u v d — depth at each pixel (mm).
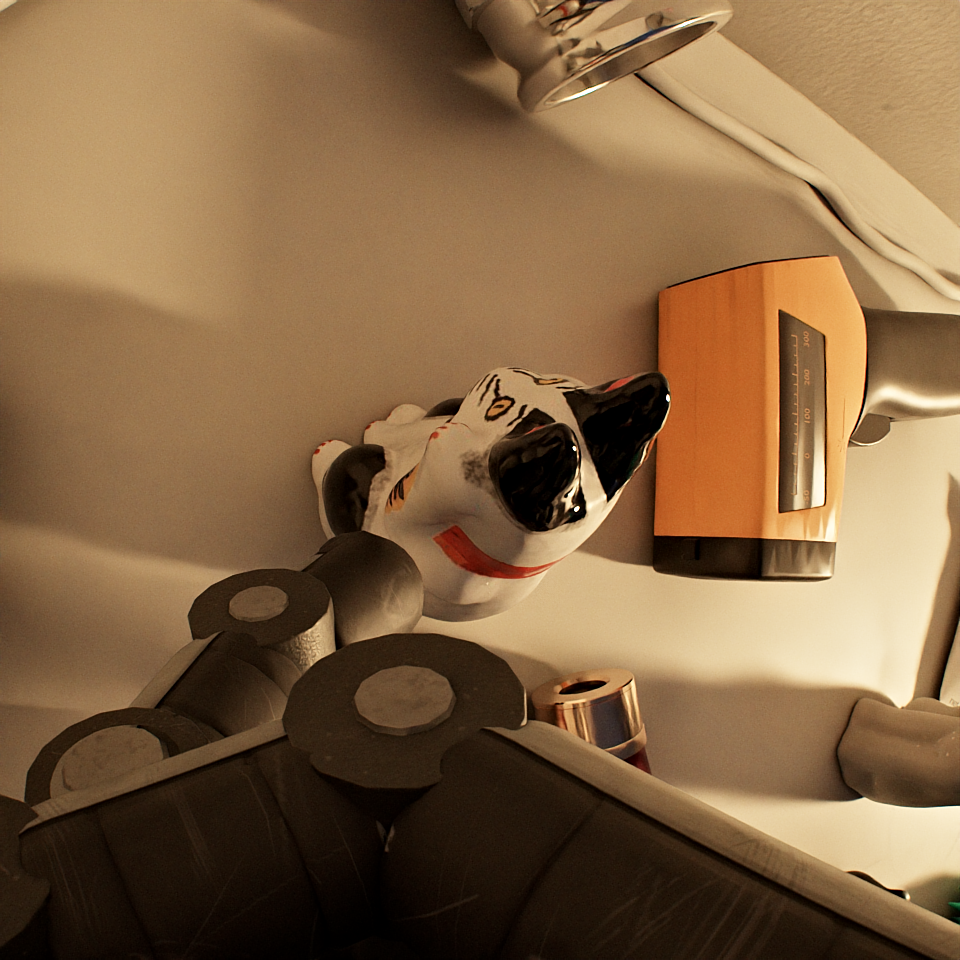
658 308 247
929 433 323
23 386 161
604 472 137
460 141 214
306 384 193
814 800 283
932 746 262
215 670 98
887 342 244
